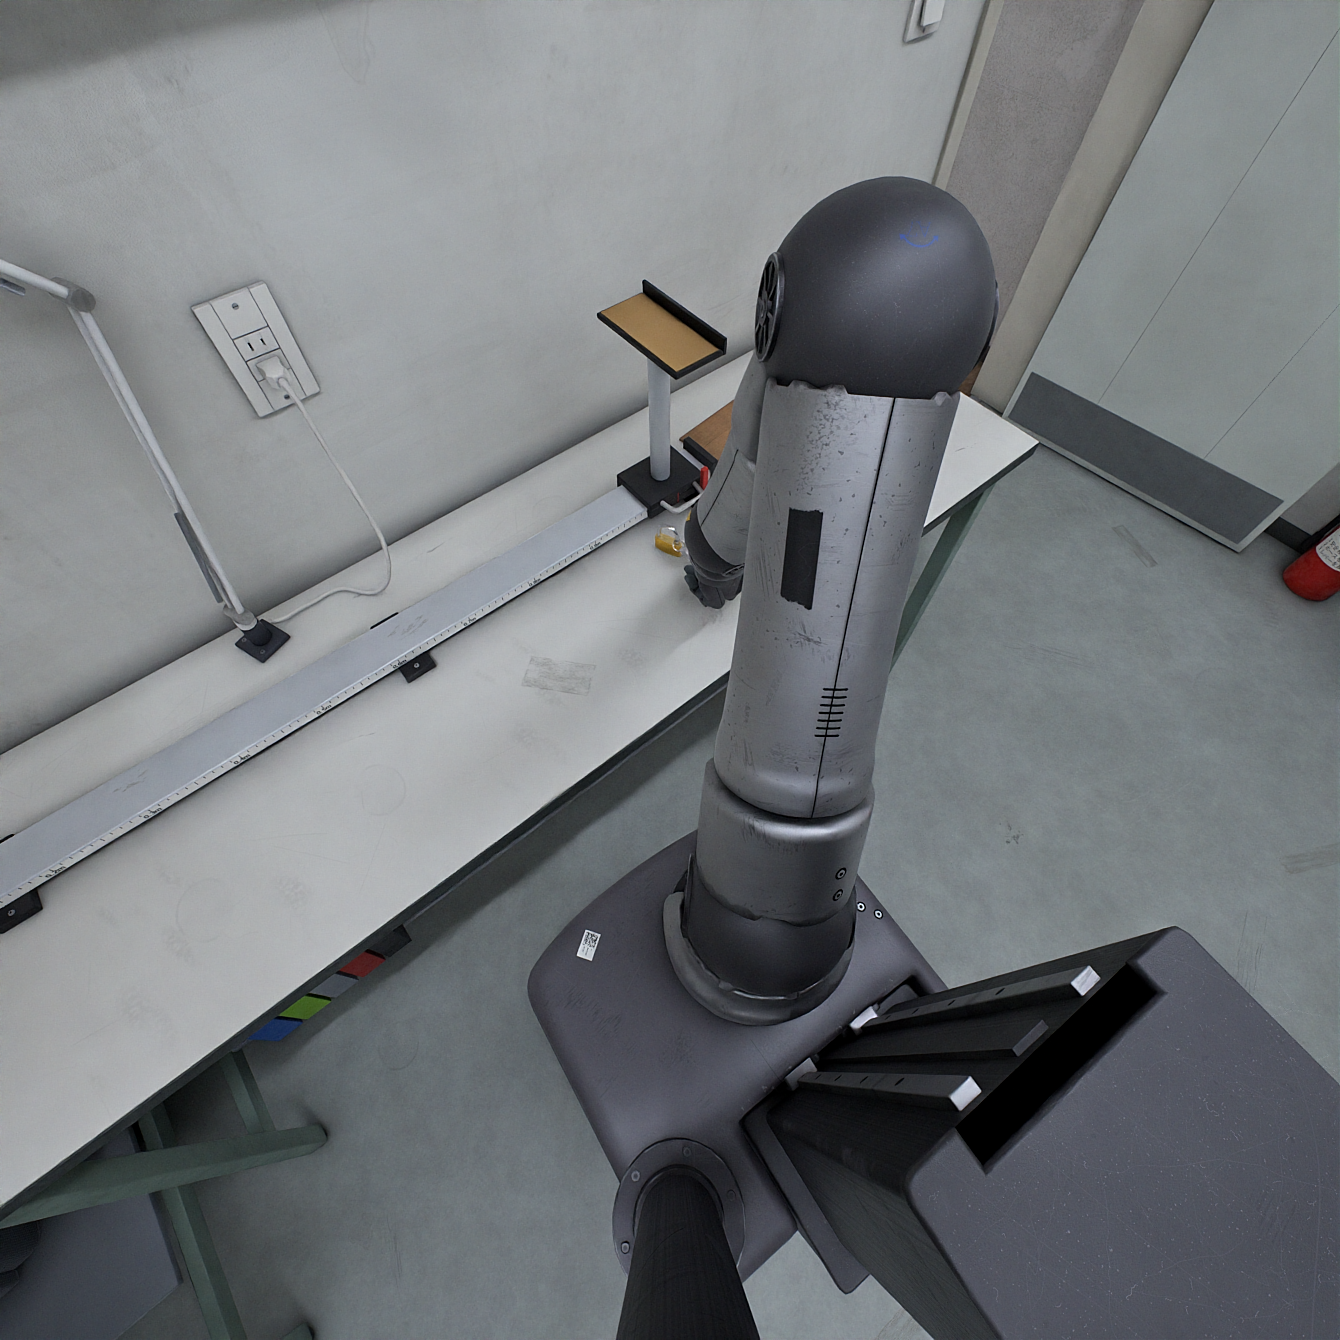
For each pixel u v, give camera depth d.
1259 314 1.590
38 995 0.658
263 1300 1.129
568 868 1.492
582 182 0.789
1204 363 1.726
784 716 0.344
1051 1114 0.211
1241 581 1.897
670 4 0.720
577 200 0.800
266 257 0.640
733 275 1.046
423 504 0.958
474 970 1.387
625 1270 0.433
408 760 0.784
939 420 0.283
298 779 0.772
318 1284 1.139
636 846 1.517
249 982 0.664
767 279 0.292
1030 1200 0.200
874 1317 1.117
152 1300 0.968
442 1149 1.234
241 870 0.720
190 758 0.753
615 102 0.752
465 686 0.834
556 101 0.712
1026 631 1.812
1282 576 1.906
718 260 1.005
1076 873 1.486
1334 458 1.650
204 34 0.517
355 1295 1.132
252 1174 1.215
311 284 0.679
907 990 0.539
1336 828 1.537
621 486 0.966
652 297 0.806
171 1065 0.628
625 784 1.592
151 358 0.635
